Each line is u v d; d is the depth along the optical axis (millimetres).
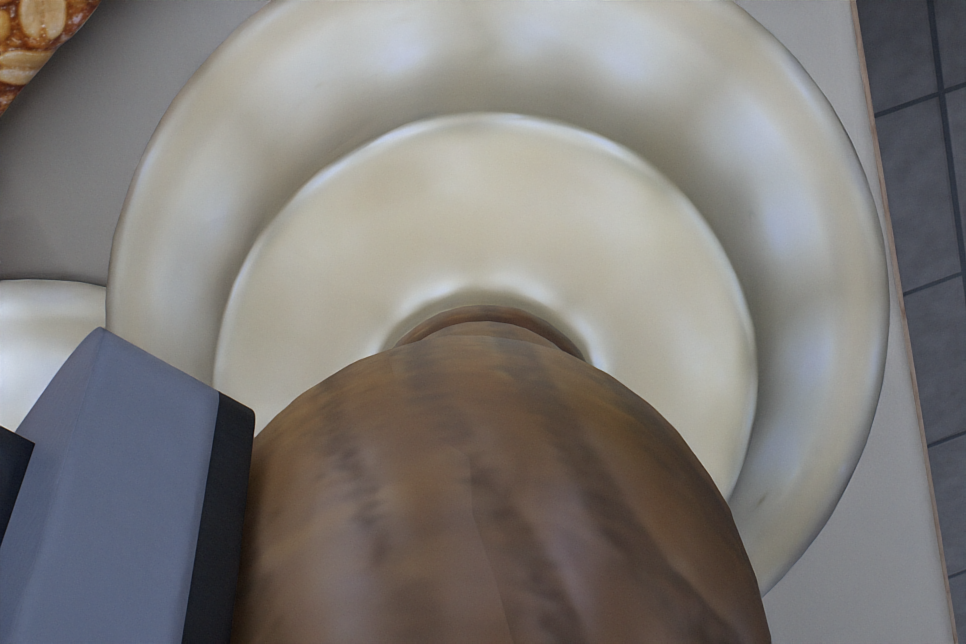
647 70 194
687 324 157
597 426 77
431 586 63
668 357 156
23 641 54
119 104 322
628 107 183
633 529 70
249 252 159
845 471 208
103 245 338
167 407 71
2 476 68
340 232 155
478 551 65
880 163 393
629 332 154
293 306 154
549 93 177
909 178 1494
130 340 200
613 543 68
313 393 84
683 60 200
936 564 473
